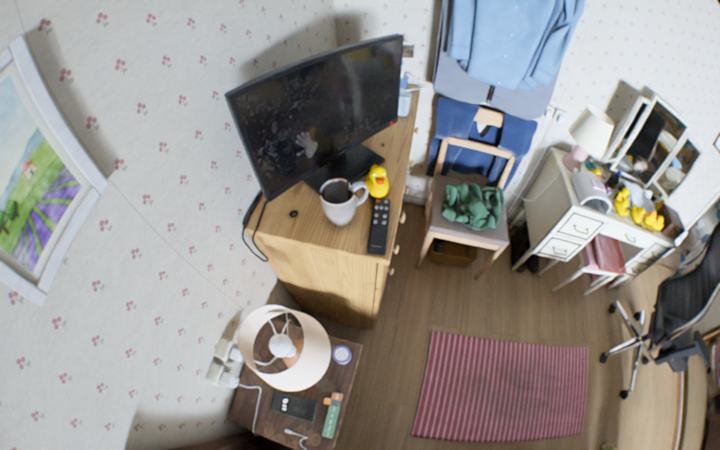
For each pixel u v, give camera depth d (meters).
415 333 1.358
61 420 0.136
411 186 1.729
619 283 1.305
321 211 0.698
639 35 0.399
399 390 1.189
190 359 0.519
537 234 1.223
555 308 1.354
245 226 0.673
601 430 0.812
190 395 0.510
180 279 0.477
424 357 1.280
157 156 0.361
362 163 0.781
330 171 0.766
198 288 0.542
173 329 0.460
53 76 0.118
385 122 0.783
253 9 0.454
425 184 1.678
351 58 0.524
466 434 1.011
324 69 0.499
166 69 0.312
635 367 0.879
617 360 1.054
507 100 0.928
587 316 1.284
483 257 1.597
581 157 0.924
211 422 0.597
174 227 0.441
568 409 0.969
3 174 0.081
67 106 0.160
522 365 1.185
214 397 0.622
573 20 0.482
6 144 0.076
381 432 1.066
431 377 1.209
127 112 0.269
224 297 0.657
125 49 0.215
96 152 0.234
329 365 0.792
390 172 0.773
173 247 0.446
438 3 0.760
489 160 1.316
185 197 0.458
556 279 1.466
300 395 0.734
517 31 0.628
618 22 0.431
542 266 1.530
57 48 0.103
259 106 0.453
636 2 0.288
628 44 0.474
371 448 1.018
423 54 0.985
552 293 1.414
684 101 0.421
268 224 0.681
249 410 0.696
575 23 0.487
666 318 0.651
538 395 1.066
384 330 1.376
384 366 1.265
